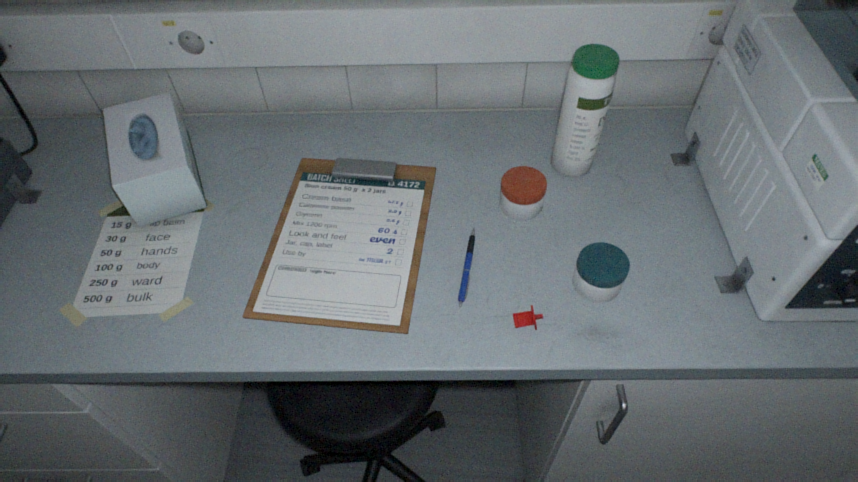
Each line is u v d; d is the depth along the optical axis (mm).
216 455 1372
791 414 872
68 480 1149
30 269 817
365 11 821
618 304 761
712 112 838
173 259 822
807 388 799
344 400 1014
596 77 759
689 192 878
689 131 915
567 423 931
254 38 855
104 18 830
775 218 684
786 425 907
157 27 841
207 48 868
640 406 850
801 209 636
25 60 885
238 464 1561
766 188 695
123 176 801
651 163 917
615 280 724
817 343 721
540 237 832
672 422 899
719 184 819
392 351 727
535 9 818
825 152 594
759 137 716
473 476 1529
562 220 850
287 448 1585
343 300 767
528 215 843
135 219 846
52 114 1015
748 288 745
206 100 990
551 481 1146
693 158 899
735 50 771
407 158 936
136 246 838
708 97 849
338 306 762
